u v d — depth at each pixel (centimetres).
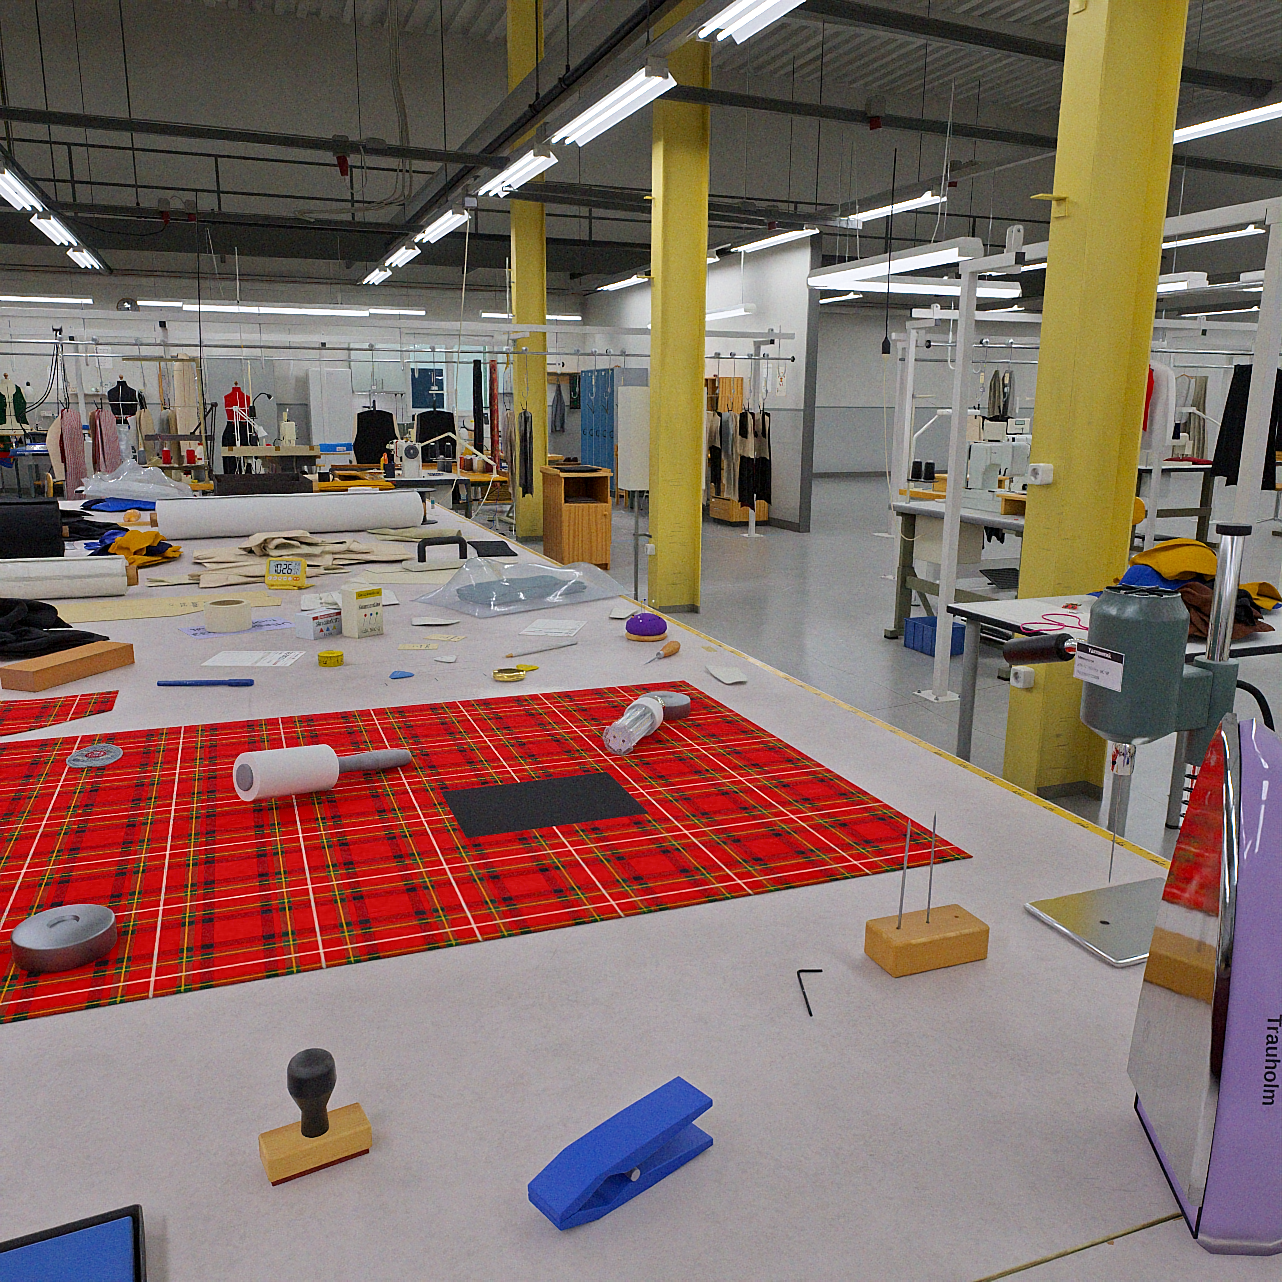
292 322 874.9
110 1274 52.6
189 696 160.0
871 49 1639.0
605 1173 57.9
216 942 87.3
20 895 95.3
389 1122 65.9
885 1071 71.3
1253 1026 54.4
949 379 2002.6
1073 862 104.1
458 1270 54.7
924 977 83.0
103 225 1385.6
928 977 83.0
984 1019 77.4
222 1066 71.4
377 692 162.9
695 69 624.4
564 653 188.9
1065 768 369.4
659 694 153.2
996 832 111.2
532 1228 57.6
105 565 236.7
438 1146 63.8
